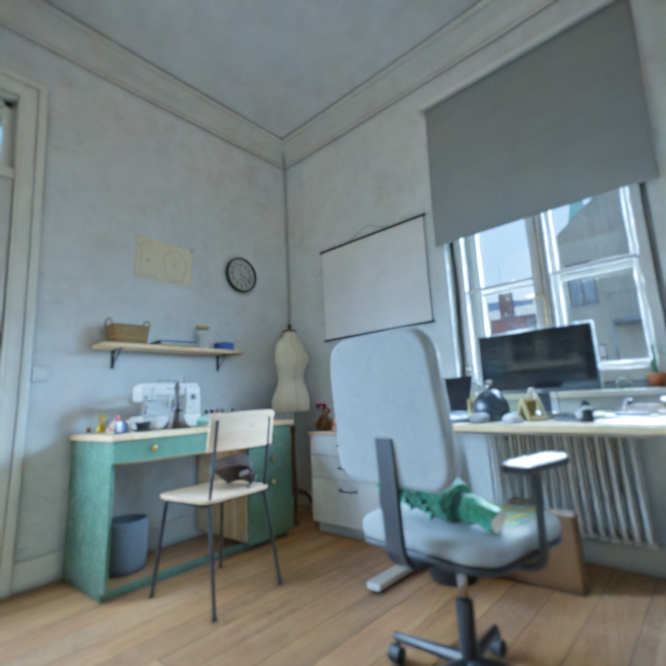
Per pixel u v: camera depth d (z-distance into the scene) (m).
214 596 1.779
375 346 1.159
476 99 2.829
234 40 2.883
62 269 2.569
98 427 2.451
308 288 3.768
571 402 2.294
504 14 2.734
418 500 1.177
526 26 2.671
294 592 1.972
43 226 2.533
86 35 2.793
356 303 3.356
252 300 3.607
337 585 2.020
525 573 1.956
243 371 3.424
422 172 3.074
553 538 1.183
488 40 2.814
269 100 3.442
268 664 1.449
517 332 2.168
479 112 2.800
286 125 3.752
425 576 2.073
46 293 2.488
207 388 3.160
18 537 2.236
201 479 2.943
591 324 1.953
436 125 3.011
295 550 2.524
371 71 3.201
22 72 2.592
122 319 2.780
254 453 2.670
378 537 1.238
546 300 2.488
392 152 3.277
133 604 1.960
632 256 2.248
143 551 2.397
